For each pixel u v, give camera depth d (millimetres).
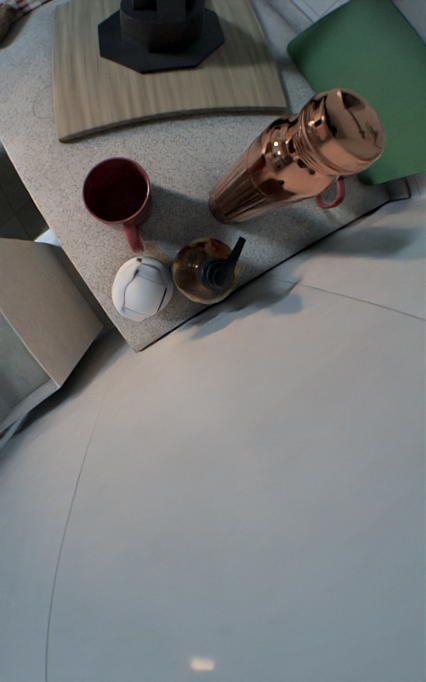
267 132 155
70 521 159
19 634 71
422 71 166
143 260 342
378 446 101
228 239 398
